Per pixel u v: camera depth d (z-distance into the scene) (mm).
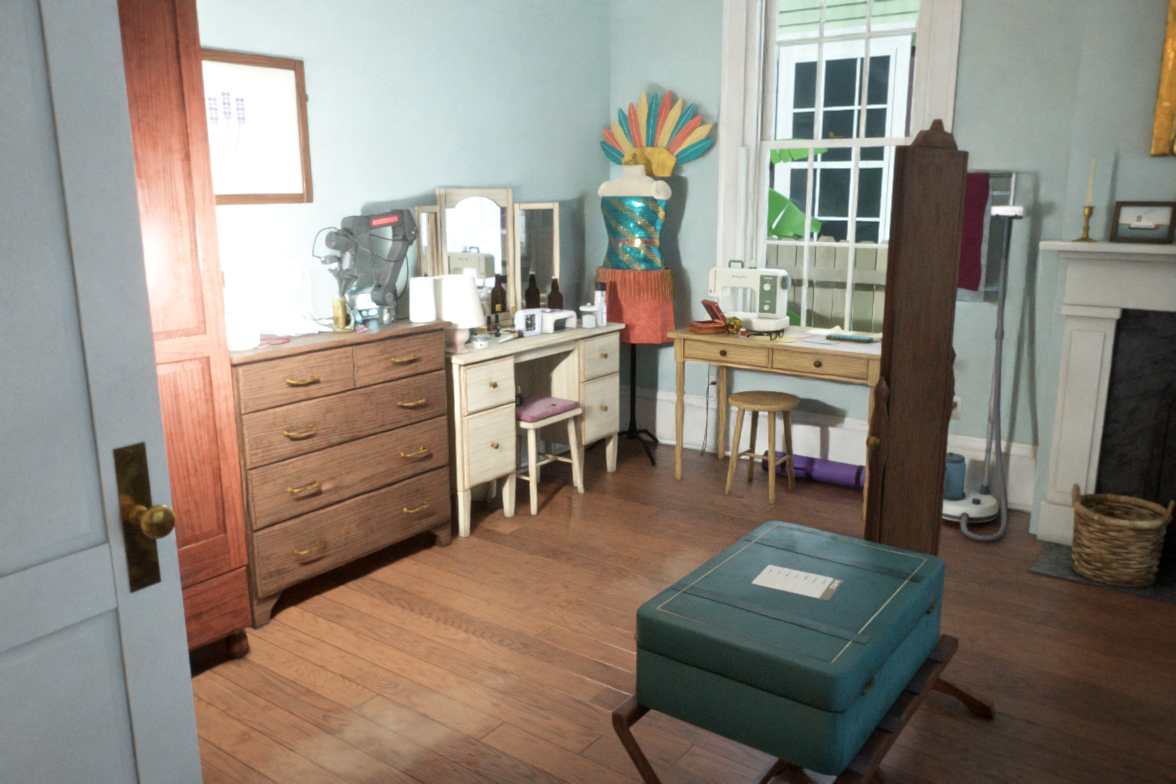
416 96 3893
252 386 2874
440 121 4022
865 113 4346
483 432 3783
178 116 2431
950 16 3921
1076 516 3440
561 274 4856
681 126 4629
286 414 2990
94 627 1431
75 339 1358
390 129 3803
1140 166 3375
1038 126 3814
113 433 1416
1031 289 3942
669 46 4741
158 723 1542
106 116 1350
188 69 2434
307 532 3119
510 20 4297
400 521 3465
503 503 4040
